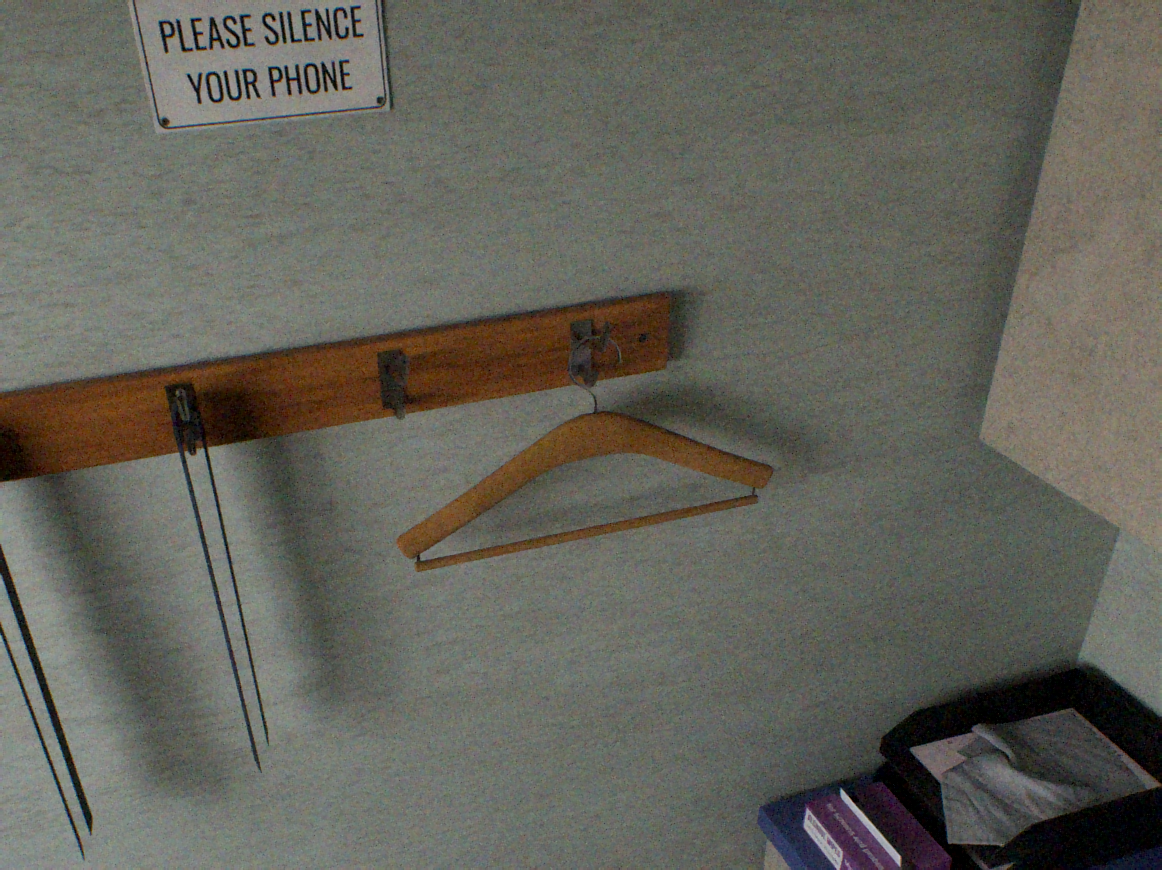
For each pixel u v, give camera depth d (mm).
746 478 1318
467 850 1606
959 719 1744
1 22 901
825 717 1701
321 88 999
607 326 1117
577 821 1648
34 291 1016
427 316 1149
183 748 1346
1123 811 1564
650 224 1173
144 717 1304
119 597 1210
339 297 1109
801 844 1669
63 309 1032
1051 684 1771
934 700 1763
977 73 1201
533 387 1210
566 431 1204
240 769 1392
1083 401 1272
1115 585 1715
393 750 1456
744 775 1714
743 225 1208
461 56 1025
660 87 1099
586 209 1142
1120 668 1744
